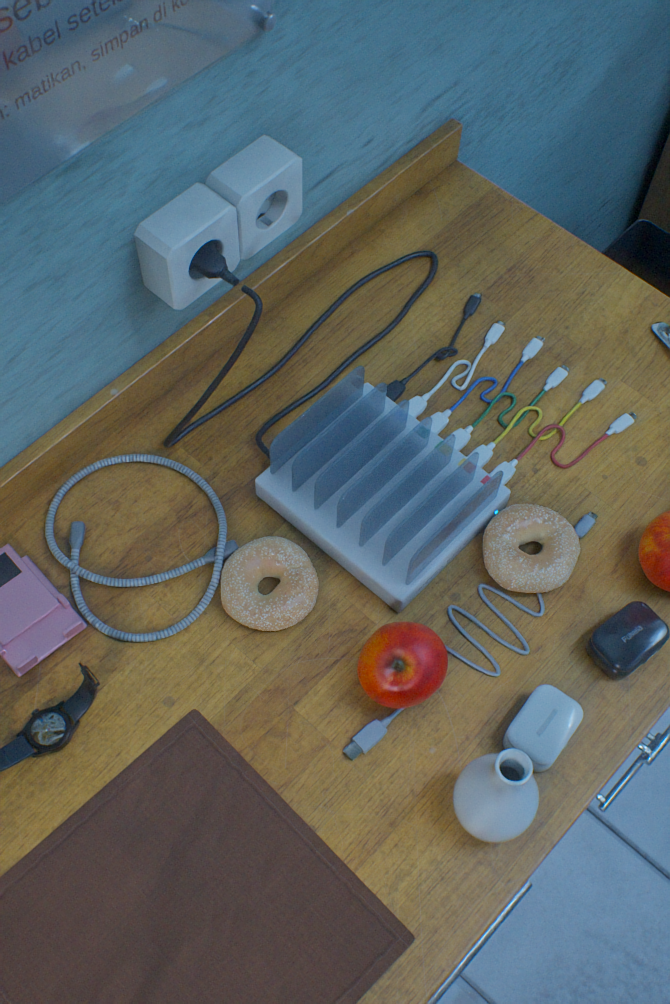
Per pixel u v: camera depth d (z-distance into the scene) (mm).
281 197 986
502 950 1542
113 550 996
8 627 946
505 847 878
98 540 1000
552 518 991
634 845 1617
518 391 1092
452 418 1075
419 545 973
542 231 1196
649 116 1694
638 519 1026
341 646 957
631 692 943
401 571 960
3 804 884
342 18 944
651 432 1073
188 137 888
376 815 887
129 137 835
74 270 885
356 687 939
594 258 1179
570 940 1551
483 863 871
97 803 885
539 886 1585
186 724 919
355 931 843
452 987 1517
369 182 1156
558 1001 1512
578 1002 1512
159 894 853
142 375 1030
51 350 928
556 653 959
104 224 877
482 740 919
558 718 899
